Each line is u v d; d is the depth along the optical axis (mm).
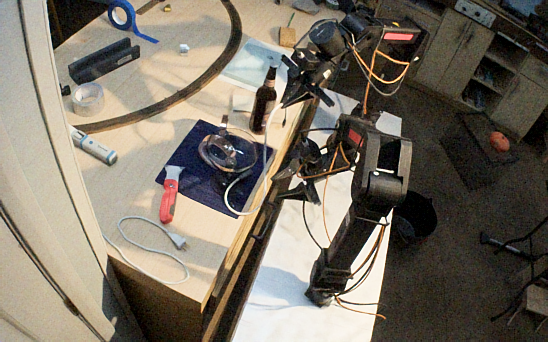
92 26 1332
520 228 2539
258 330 804
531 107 2945
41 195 492
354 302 892
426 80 3234
